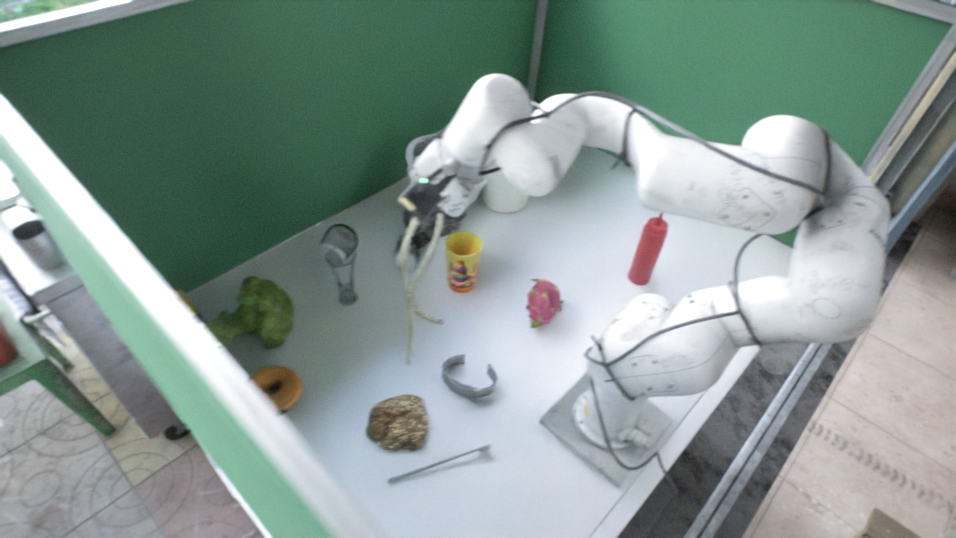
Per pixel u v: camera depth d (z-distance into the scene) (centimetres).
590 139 72.5
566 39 160.6
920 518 182.1
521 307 125.8
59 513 170.6
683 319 71.8
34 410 193.9
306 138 125.3
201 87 102.1
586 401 102.7
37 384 201.0
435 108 151.2
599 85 160.5
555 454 101.6
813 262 58.1
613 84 157.1
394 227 142.6
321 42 115.1
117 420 192.7
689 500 182.6
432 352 116.1
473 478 97.8
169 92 98.4
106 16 83.9
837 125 122.8
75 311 131.7
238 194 120.1
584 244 141.5
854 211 59.9
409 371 112.6
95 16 83.3
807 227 62.2
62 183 54.8
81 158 93.7
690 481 187.1
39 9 257.5
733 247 143.4
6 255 129.3
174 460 183.9
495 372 113.4
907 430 204.6
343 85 124.9
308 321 120.2
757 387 214.6
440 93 149.5
